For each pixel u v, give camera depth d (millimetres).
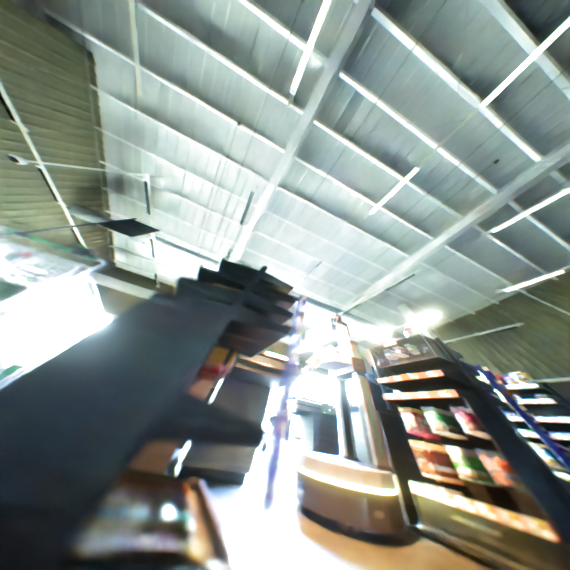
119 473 316
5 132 3470
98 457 330
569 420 1599
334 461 919
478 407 1023
